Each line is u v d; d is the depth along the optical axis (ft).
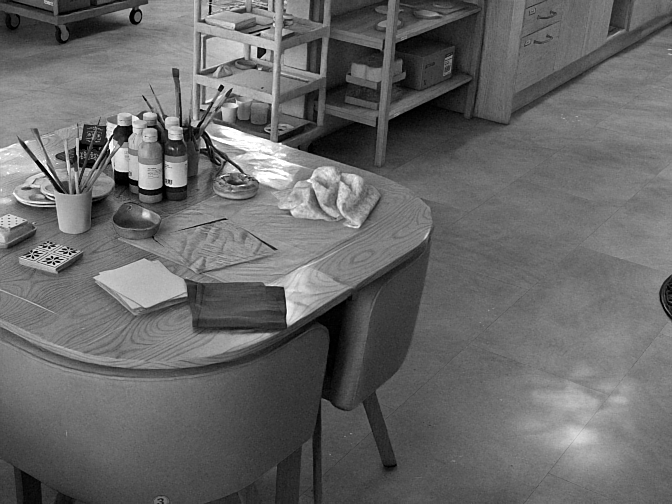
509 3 16.897
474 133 17.149
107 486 6.497
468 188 15.086
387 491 9.031
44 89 17.686
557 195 15.071
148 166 7.798
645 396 10.601
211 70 15.279
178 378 6.126
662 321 11.996
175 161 7.860
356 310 7.343
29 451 6.673
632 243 13.800
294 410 6.944
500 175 15.606
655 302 12.391
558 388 10.627
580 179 15.672
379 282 7.368
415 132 17.008
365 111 15.521
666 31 24.035
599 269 13.063
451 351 11.122
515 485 9.215
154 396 6.146
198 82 14.982
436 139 16.784
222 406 6.342
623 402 10.479
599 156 16.585
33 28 20.884
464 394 10.421
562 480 9.320
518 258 13.188
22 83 17.885
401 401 10.242
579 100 19.065
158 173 7.855
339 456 9.416
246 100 15.797
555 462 9.544
